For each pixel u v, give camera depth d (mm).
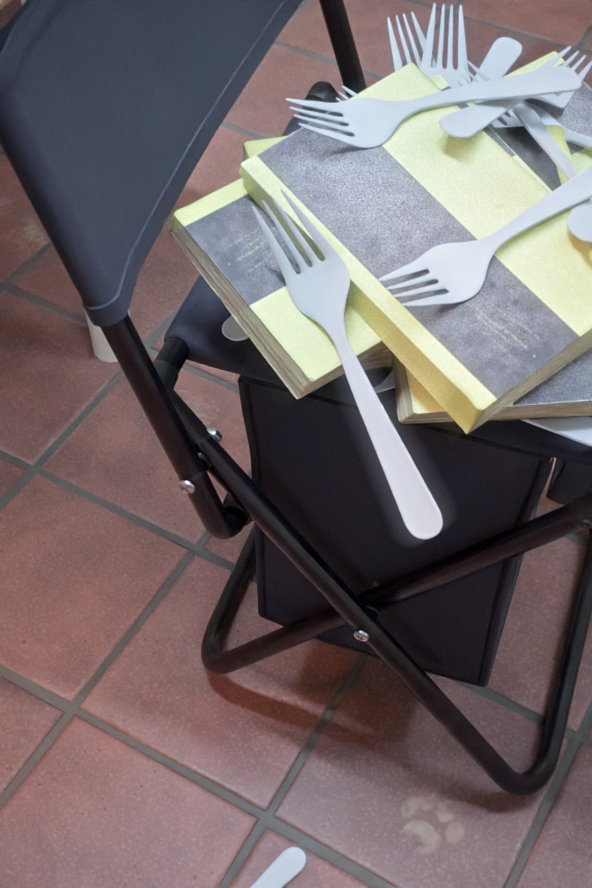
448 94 591
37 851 797
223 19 632
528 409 565
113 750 841
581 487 700
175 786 825
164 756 841
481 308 540
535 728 853
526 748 844
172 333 625
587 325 540
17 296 1129
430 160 576
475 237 558
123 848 798
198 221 567
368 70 1364
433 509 531
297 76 1356
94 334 1055
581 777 830
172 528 962
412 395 555
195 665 883
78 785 825
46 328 1102
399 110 583
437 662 774
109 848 798
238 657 814
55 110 502
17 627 904
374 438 536
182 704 863
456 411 529
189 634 900
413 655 777
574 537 959
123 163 552
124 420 1034
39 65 493
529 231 562
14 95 470
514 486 621
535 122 633
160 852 796
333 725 854
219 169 1250
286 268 548
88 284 527
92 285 527
